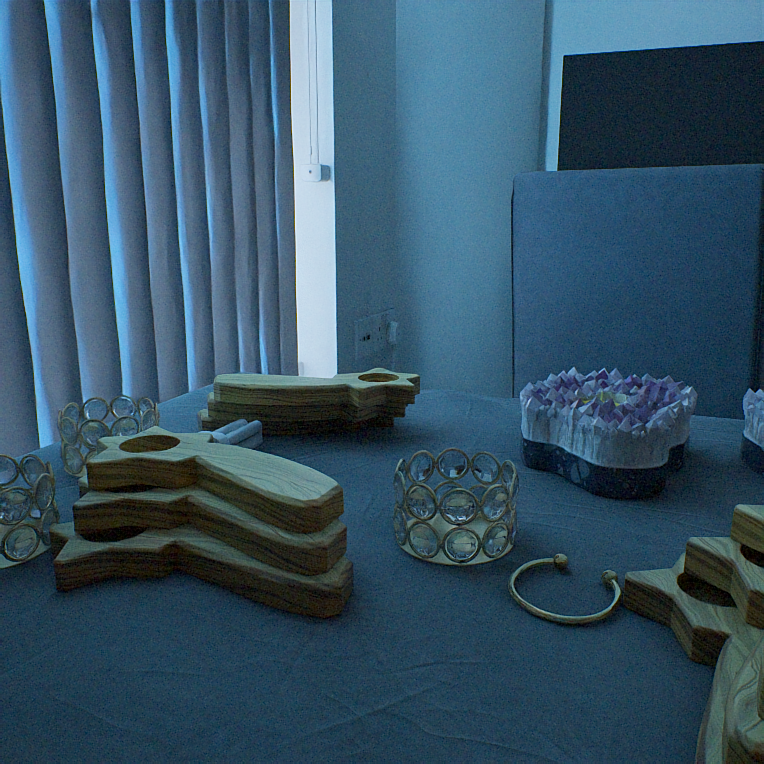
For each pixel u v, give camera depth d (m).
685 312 1.168
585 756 0.293
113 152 0.927
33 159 0.808
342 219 1.444
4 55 0.769
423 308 1.821
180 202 1.066
